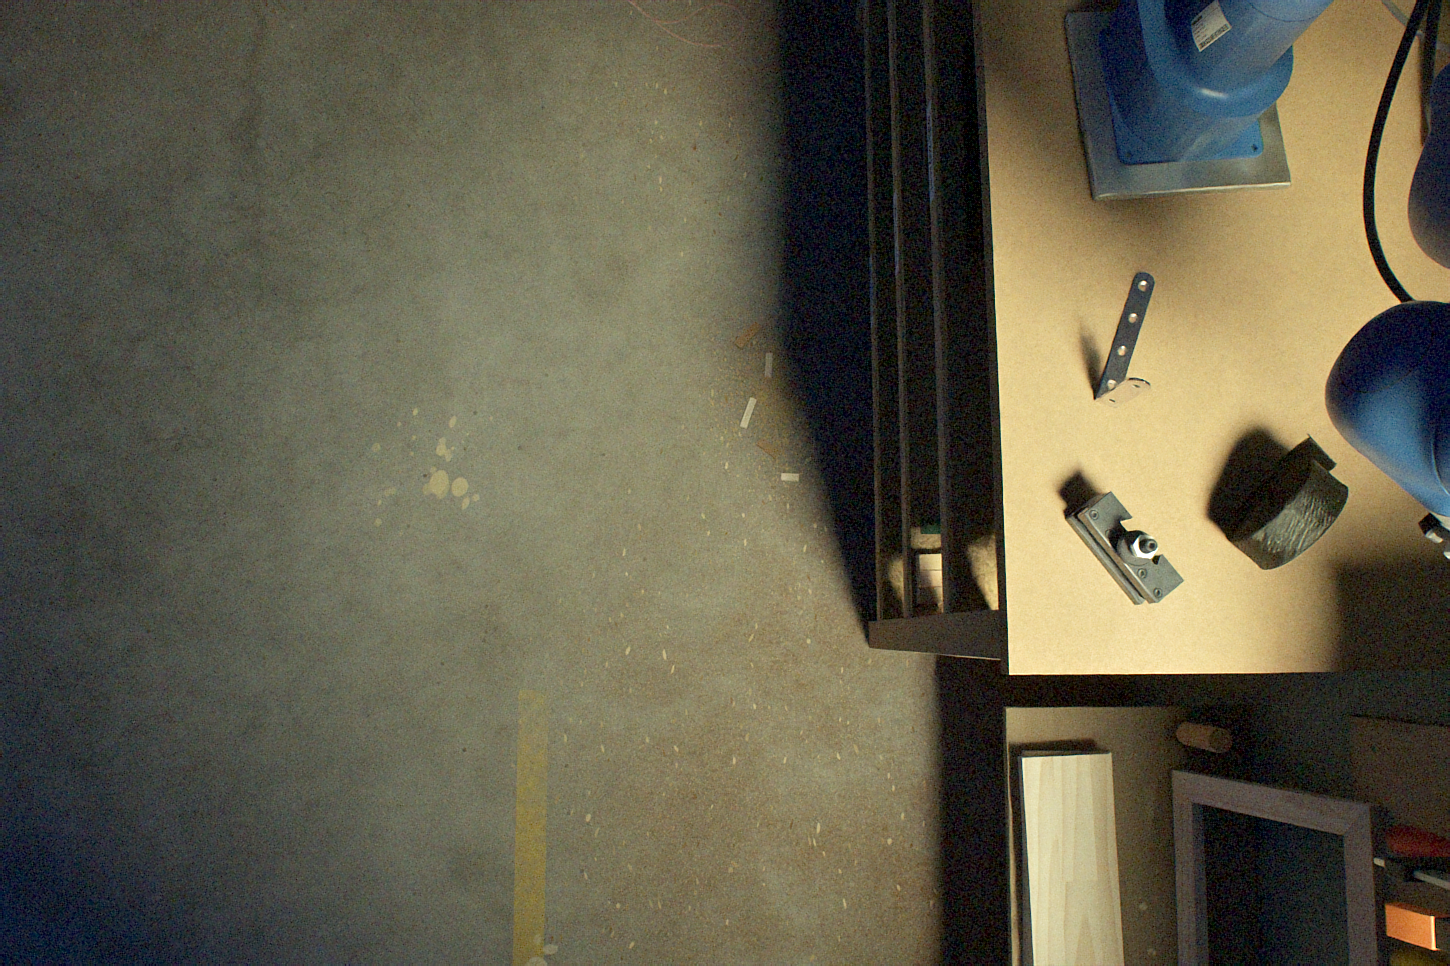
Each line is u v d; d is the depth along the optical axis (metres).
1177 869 1.231
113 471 1.703
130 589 1.674
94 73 1.811
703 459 1.702
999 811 1.618
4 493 1.698
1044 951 1.176
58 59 1.815
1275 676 1.207
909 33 1.403
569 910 1.598
